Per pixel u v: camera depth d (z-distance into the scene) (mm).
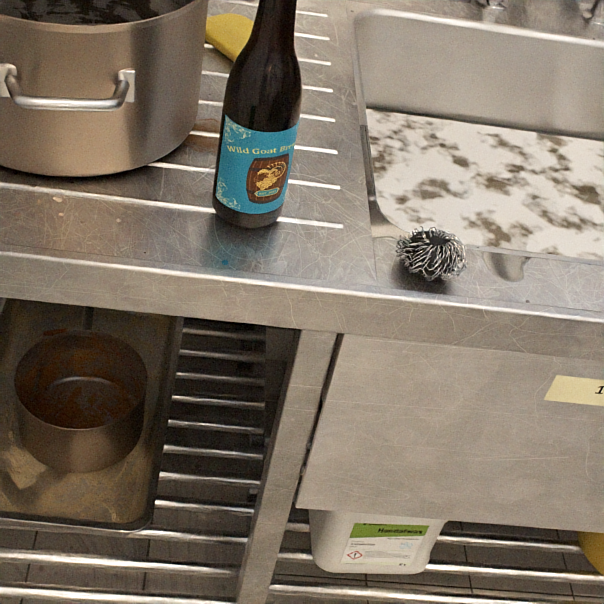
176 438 1803
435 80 1360
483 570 1473
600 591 1713
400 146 1320
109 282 819
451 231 1193
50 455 1389
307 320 857
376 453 1029
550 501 1101
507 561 1726
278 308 845
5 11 1019
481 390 955
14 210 846
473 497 1092
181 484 1728
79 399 1518
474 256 912
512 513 1117
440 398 964
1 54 791
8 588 1275
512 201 1266
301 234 891
